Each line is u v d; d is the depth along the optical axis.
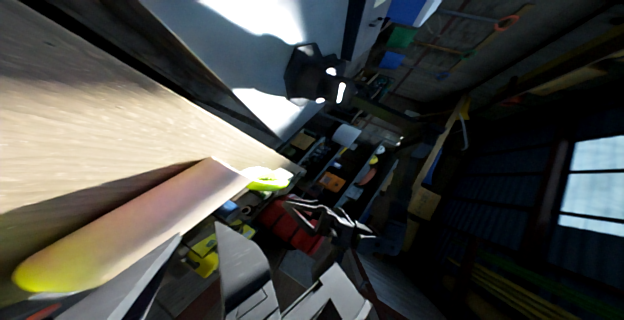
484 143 2.192
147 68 0.487
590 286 0.749
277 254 0.622
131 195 0.126
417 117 2.293
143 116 0.096
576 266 0.825
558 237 0.952
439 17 1.520
